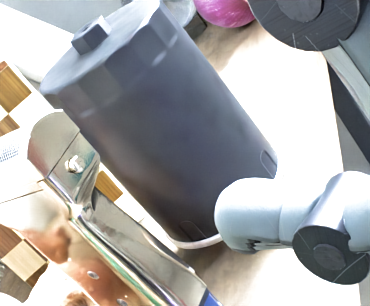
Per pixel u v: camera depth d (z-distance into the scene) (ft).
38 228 0.698
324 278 0.411
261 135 1.128
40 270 1.399
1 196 0.679
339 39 0.290
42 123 0.635
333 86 2.300
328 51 0.309
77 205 0.652
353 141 2.663
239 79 1.700
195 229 1.094
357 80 0.311
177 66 0.985
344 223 0.378
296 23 0.298
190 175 1.030
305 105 1.387
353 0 0.273
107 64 0.935
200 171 1.031
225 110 1.048
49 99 1.008
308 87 1.438
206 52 2.007
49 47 1.835
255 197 0.428
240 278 1.085
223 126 1.038
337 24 0.286
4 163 0.641
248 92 1.608
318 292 0.947
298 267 1.016
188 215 1.073
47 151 0.632
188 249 1.248
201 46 2.078
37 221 0.688
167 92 0.977
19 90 1.278
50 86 1.005
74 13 2.459
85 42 1.008
